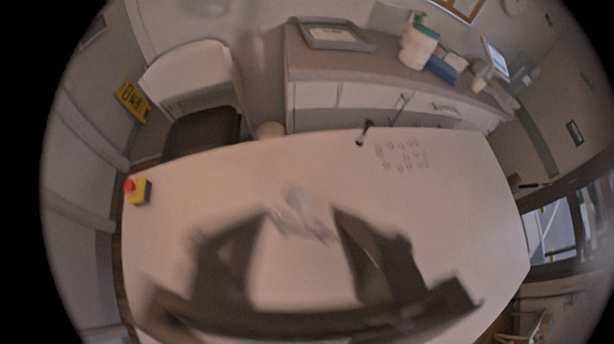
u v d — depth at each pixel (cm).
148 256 26.4
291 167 43.6
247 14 43.5
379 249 7.4
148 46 29.7
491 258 44.5
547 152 82.1
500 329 96.5
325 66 39.9
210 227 7.6
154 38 29.0
